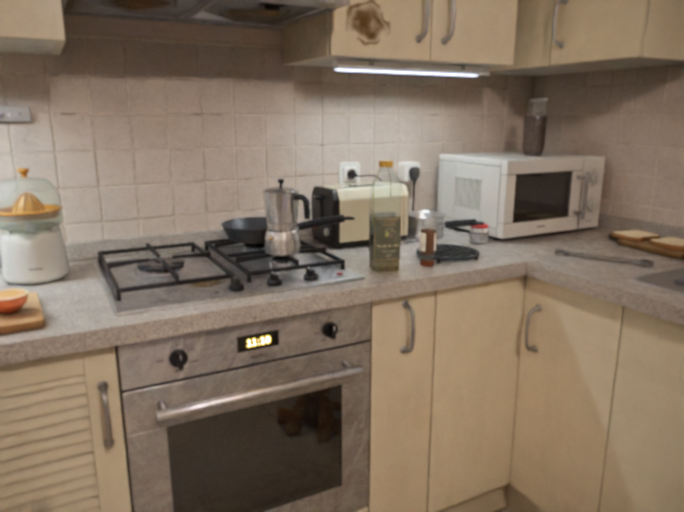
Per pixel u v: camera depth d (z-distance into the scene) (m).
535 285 1.628
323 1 1.314
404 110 2.024
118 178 1.627
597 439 1.496
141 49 1.584
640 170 1.927
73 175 1.571
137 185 1.657
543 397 1.649
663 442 1.330
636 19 1.534
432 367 1.572
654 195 1.893
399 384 1.521
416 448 1.600
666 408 1.314
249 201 1.825
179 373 1.223
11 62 1.450
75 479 1.179
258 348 1.298
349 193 1.719
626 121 1.952
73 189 1.579
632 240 1.774
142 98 1.612
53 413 1.131
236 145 1.767
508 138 2.277
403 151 2.058
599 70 2.000
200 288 1.330
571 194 1.922
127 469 1.238
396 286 1.398
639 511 1.409
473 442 1.705
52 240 1.377
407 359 1.516
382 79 1.956
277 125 1.815
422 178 2.122
